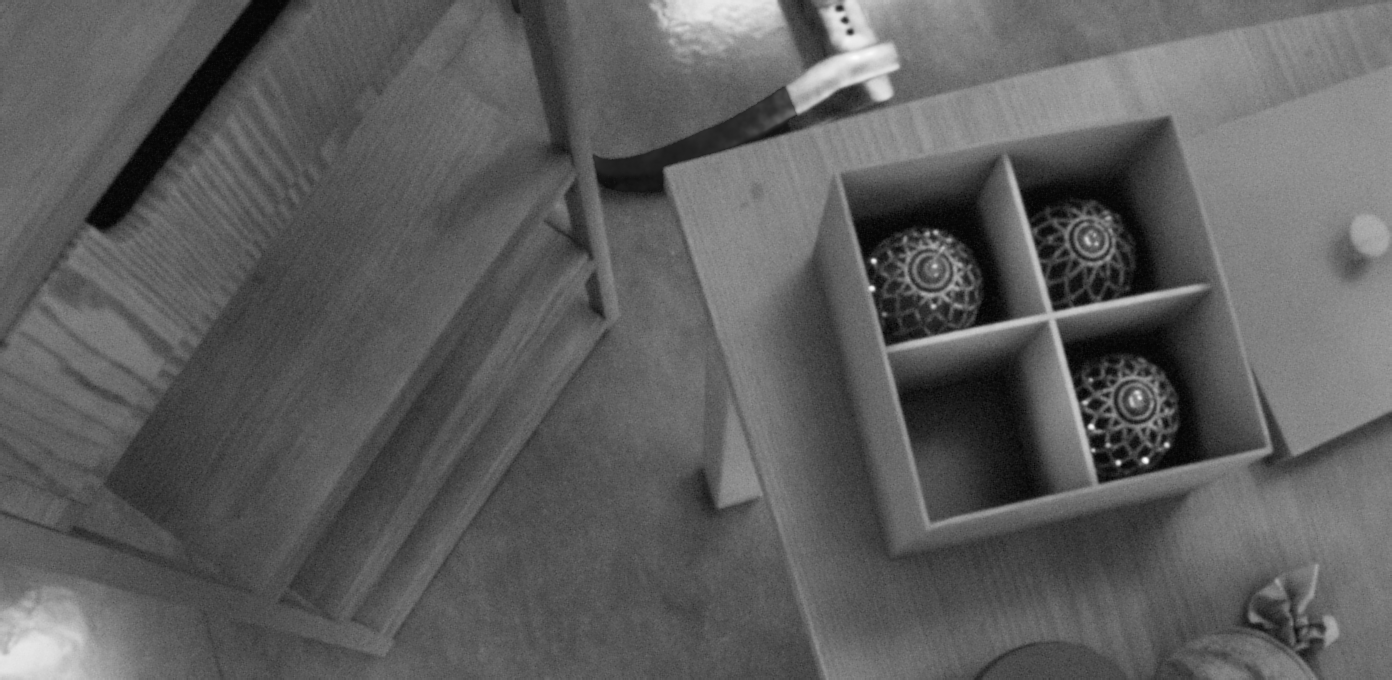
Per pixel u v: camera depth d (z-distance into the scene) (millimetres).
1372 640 716
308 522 990
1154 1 1516
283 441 991
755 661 1469
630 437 1476
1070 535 714
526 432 1431
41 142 485
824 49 1475
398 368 996
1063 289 666
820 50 1502
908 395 711
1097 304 618
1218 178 695
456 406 1217
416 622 1462
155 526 1459
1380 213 697
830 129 721
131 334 600
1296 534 718
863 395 670
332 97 630
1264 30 731
